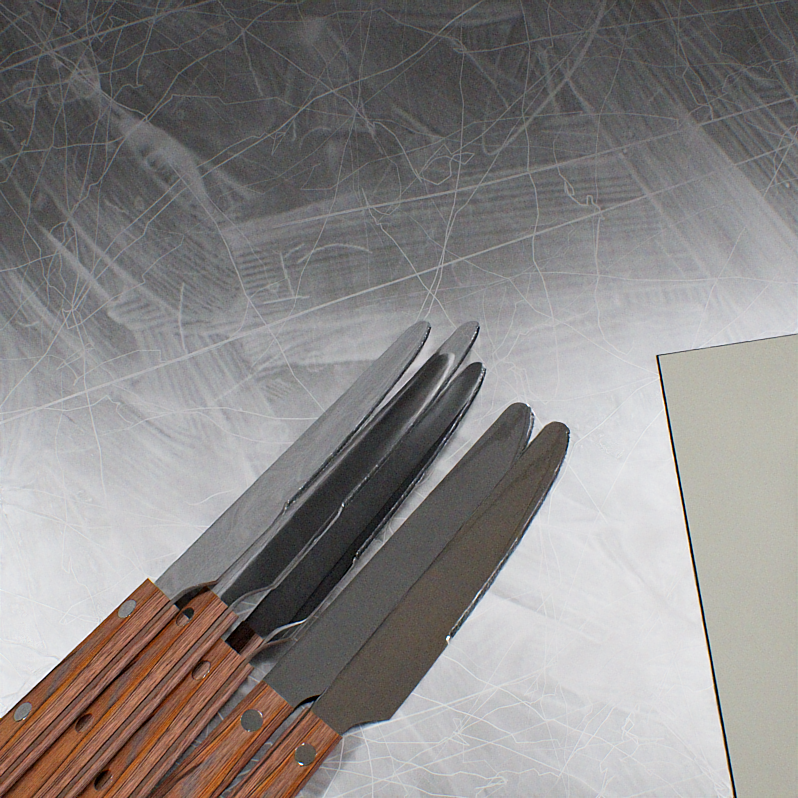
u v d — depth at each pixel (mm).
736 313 628
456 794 603
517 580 614
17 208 630
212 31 640
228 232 630
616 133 636
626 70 640
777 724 606
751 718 606
